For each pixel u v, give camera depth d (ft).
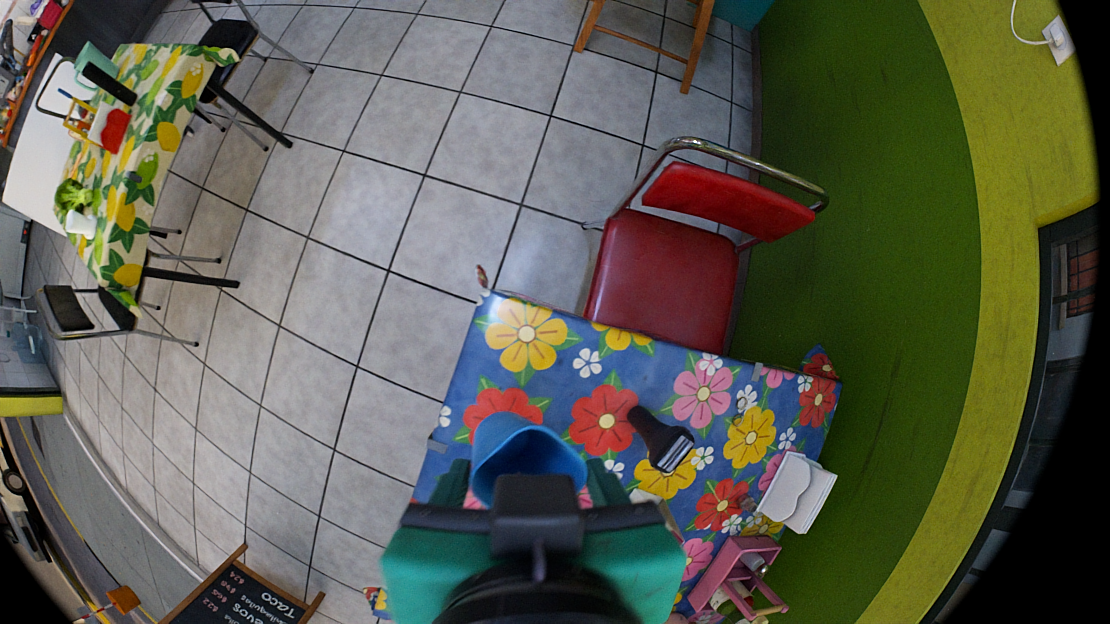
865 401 1.511
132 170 2.188
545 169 4.600
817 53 3.056
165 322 4.265
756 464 1.559
